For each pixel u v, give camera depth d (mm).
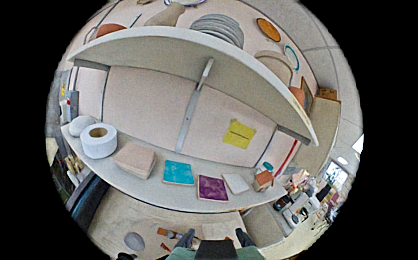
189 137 378
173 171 263
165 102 322
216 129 380
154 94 305
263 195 263
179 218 388
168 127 354
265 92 133
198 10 176
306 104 395
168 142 374
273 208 503
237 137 403
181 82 305
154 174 227
